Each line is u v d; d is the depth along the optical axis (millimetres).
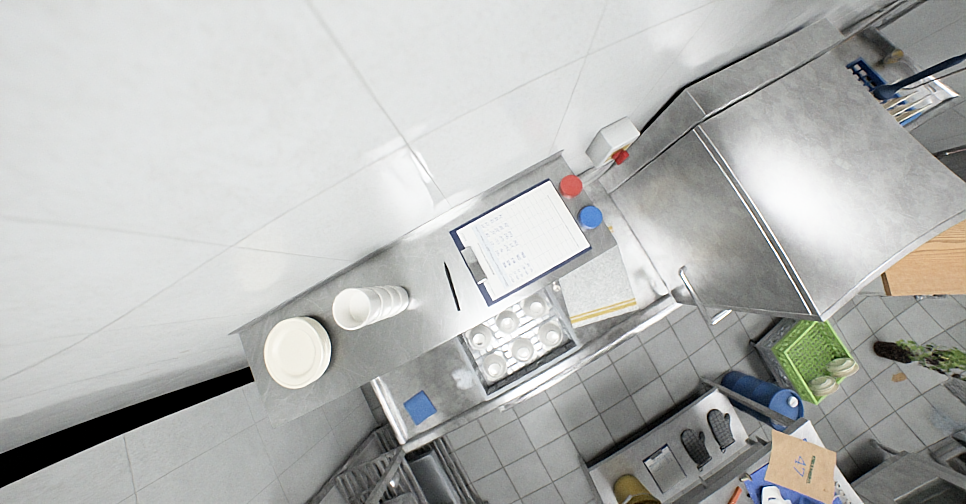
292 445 1226
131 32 112
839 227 582
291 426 1282
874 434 1663
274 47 157
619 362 1906
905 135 615
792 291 598
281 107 198
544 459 1811
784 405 1412
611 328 1163
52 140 130
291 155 248
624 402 1852
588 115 541
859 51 1353
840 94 649
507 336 1184
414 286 649
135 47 117
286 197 299
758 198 609
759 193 611
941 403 1678
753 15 459
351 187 353
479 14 214
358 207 412
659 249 1099
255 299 520
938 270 1158
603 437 1815
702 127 651
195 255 294
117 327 328
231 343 713
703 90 628
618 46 356
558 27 270
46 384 367
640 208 1089
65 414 529
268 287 502
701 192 752
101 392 516
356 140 279
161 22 115
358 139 279
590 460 1790
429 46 220
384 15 177
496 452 1839
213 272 349
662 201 939
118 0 102
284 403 612
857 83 653
